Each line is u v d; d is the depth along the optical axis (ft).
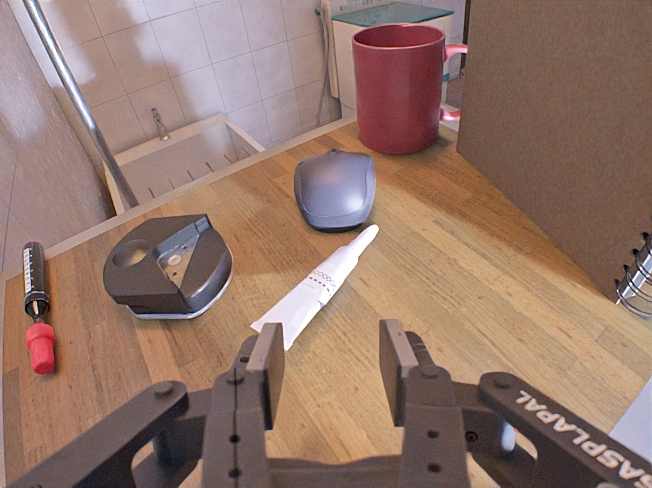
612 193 0.607
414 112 1.024
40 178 2.231
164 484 0.279
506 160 0.883
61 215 2.340
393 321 0.447
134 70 4.797
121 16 4.340
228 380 0.317
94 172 4.914
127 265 0.772
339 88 6.344
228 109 5.887
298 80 6.286
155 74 4.981
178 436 0.297
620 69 0.516
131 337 0.745
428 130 1.085
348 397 0.609
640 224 0.564
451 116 1.151
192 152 5.479
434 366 0.327
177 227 0.847
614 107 0.551
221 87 5.622
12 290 0.889
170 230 0.842
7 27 3.057
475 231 0.852
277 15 5.454
